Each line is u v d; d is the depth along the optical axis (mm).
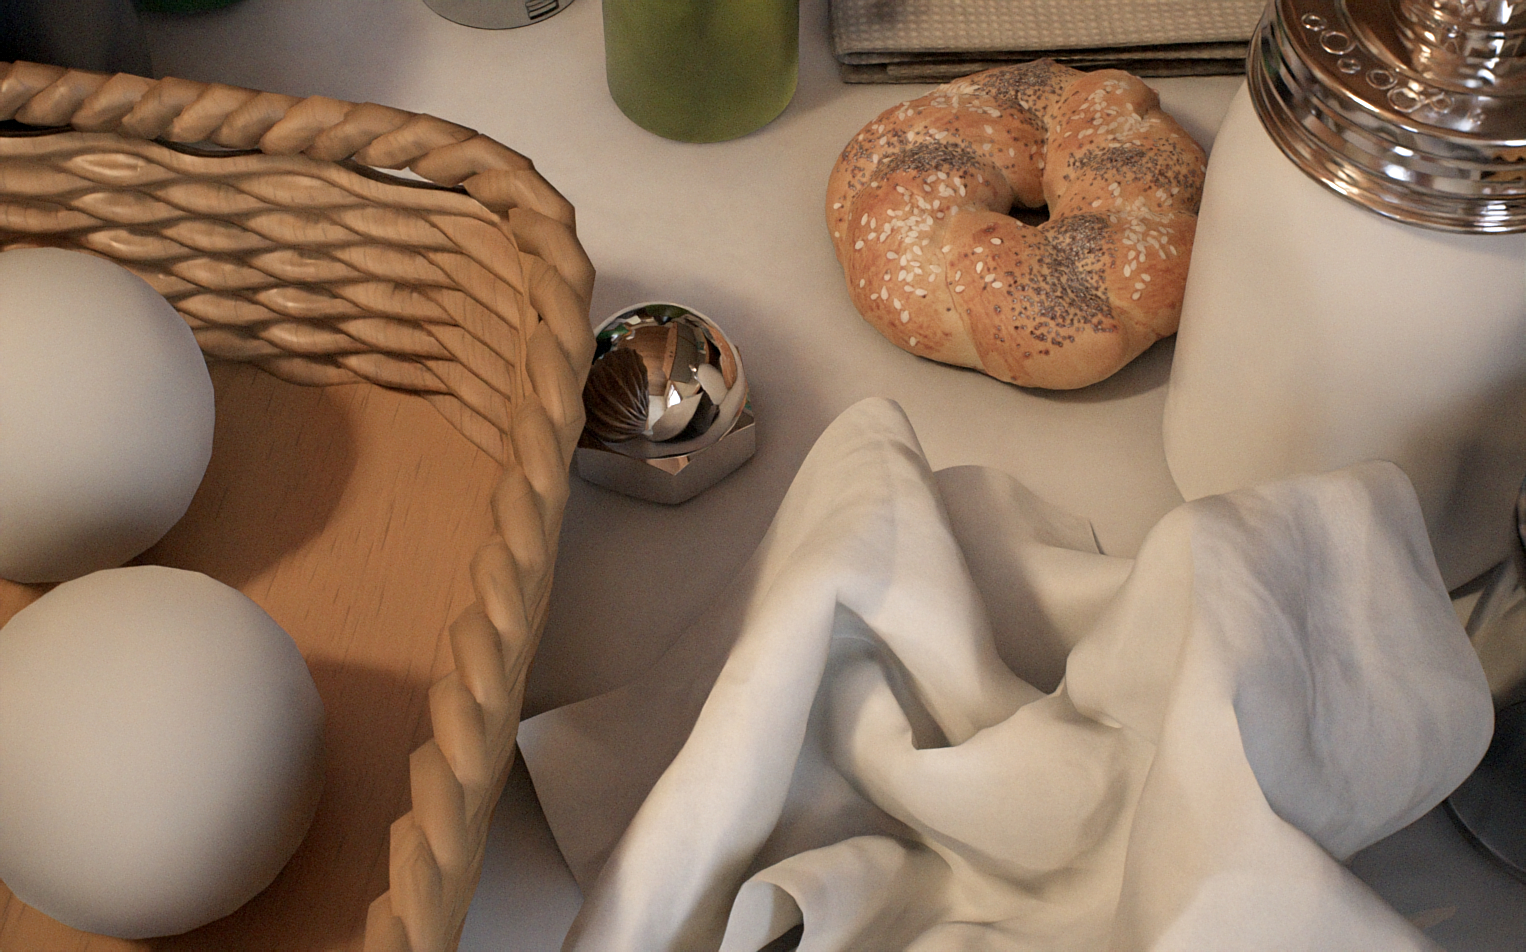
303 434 567
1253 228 491
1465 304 473
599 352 553
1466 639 471
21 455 498
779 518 531
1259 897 403
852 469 506
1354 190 465
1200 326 525
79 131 544
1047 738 461
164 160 542
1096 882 474
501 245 531
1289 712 428
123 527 514
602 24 659
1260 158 486
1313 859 406
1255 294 500
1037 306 564
